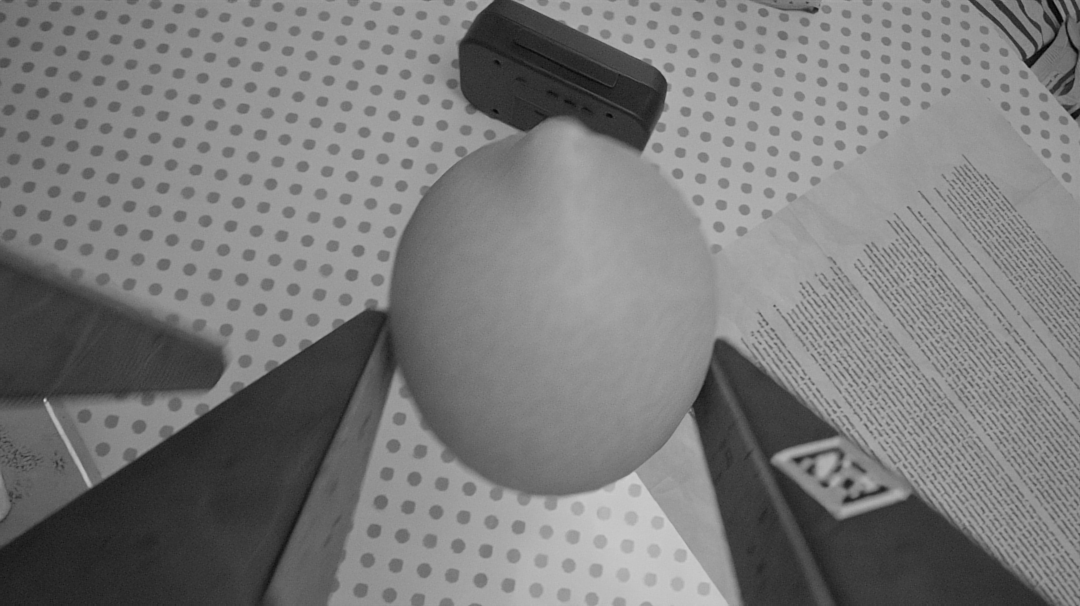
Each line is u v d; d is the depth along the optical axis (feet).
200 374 0.199
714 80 1.650
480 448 0.303
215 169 1.474
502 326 0.260
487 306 0.261
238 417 0.266
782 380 1.476
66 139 1.460
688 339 0.284
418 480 1.354
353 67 1.567
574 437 0.284
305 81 1.547
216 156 1.482
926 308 1.552
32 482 1.229
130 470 0.233
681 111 1.620
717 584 1.357
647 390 0.280
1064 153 1.700
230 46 1.552
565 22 1.652
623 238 0.263
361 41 1.586
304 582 0.224
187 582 0.192
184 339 0.196
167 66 1.525
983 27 1.775
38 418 1.257
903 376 1.505
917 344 1.527
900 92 1.695
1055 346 1.560
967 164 1.660
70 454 1.247
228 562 0.201
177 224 1.436
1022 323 1.566
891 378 1.501
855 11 1.745
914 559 0.231
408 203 1.497
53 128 1.463
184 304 1.396
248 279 1.421
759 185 1.590
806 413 0.312
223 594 0.191
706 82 1.647
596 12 1.667
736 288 1.519
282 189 1.477
